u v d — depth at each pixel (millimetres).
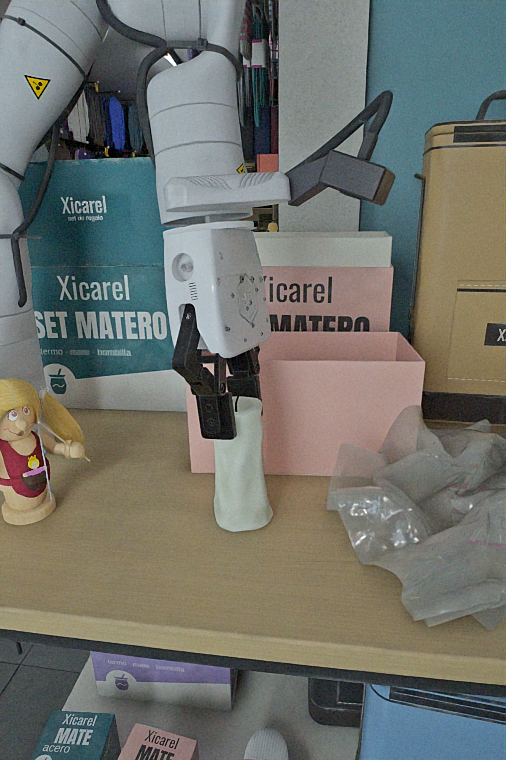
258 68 994
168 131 358
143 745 663
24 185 616
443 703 470
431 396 634
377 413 499
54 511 474
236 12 348
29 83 497
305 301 610
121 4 341
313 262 596
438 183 557
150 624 344
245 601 362
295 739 775
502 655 313
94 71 6448
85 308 662
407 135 704
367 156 328
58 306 665
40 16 472
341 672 362
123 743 773
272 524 449
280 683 869
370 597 363
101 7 350
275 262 606
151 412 698
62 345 683
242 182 331
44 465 456
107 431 642
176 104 351
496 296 574
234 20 348
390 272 579
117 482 522
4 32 478
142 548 421
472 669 314
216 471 439
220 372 389
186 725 799
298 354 606
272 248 601
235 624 342
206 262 359
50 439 467
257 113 1008
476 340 595
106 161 596
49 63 490
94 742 667
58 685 1104
